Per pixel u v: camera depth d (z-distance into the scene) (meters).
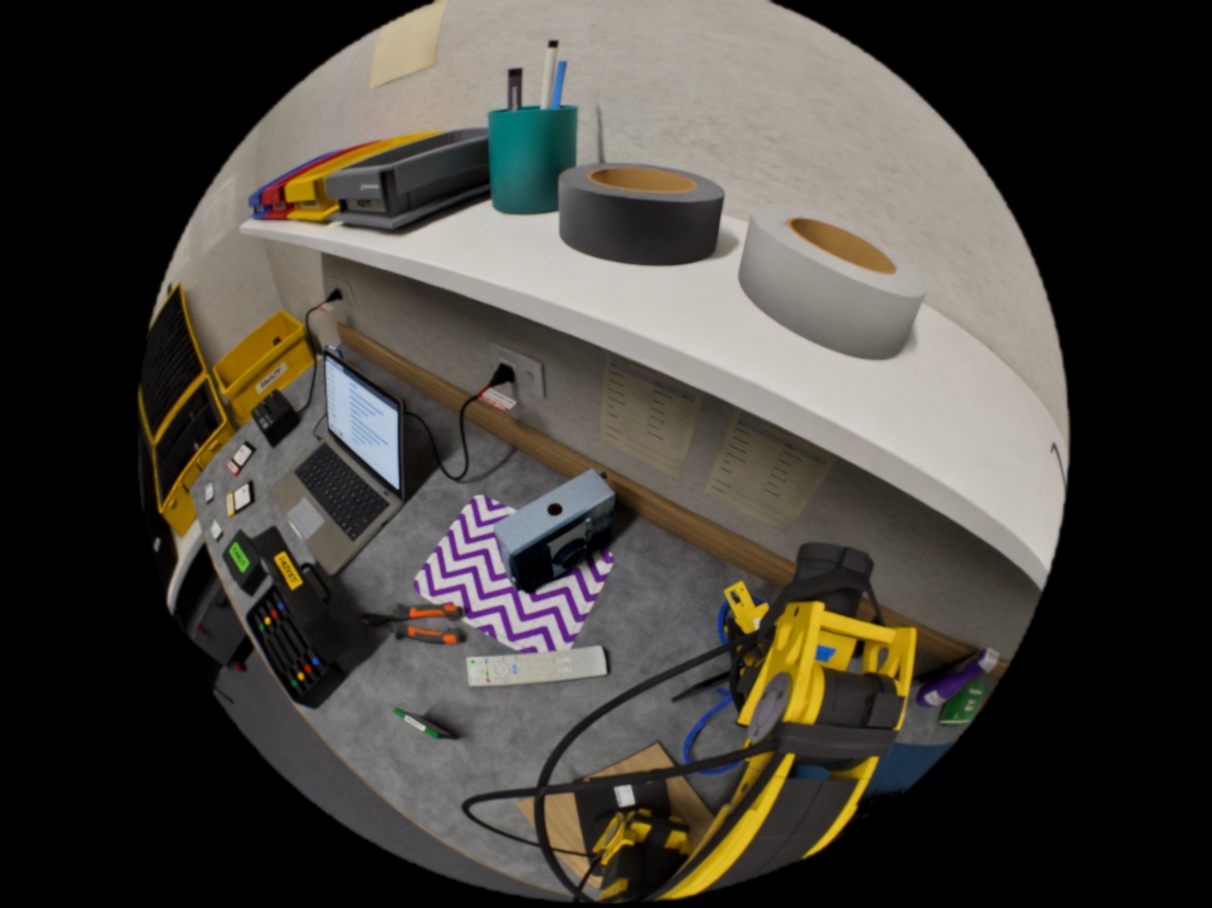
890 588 0.539
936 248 0.253
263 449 0.815
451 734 0.474
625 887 0.142
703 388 0.214
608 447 0.719
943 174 0.194
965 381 0.216
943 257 0.253
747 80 0.250
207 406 0.911
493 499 0.776
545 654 0.569
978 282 0.237
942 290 0.273
